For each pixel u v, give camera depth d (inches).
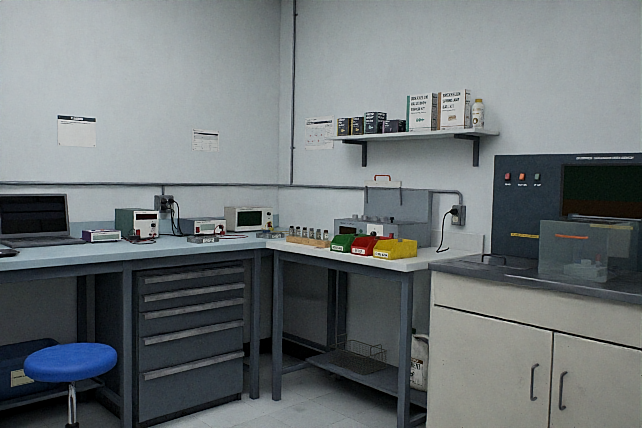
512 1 103.95
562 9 97.20
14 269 87.62
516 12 103.44
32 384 104.82
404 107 123.22
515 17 103.61
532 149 101.89
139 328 105.16
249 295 152.35
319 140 143.55
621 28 90.33
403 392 96.18
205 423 111.19
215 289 114.57
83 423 110.07
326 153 141.96
